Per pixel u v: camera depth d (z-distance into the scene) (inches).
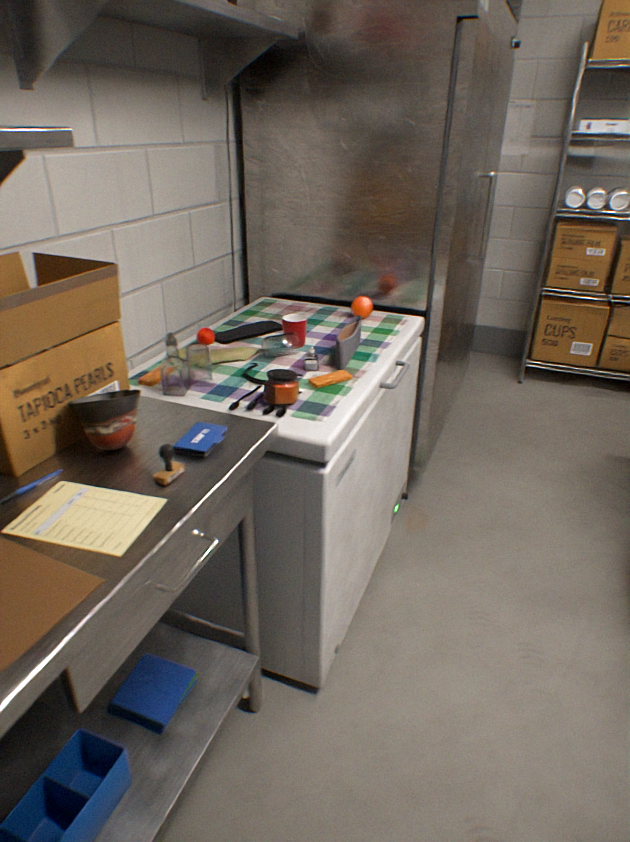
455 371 111.64
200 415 49.26
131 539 34.65
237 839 51.95
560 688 66.24
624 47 109.68
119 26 59.52
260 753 59.02
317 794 55.50
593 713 63.48
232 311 92.83
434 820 53.56
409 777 57.05
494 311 156.12
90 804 41.58
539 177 138.57
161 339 76.24
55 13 46.70
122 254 66.21
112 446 42.77
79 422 44.95
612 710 63.83
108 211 62.87
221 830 52.59
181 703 52.92
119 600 31.41
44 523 35.90
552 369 138.84
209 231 82.29
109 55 58.97
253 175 83.89
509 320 155.67
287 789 55.88
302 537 55.28
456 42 68.11
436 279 80.65
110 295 44.75
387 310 85.14
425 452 93.32
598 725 62.22
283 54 75.33
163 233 72.55
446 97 70.51
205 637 60.00
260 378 61.23
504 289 152.69
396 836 52.33
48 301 39.28
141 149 65.98
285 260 87.78
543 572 83.29
